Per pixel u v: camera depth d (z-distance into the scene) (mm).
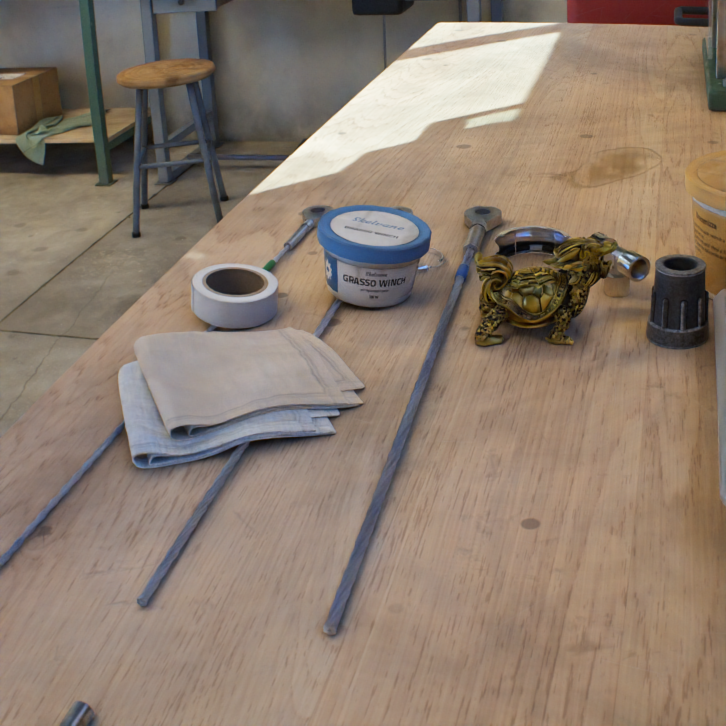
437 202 903
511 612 435
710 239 693
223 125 4352
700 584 445
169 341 635
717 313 624
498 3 3929
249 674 398
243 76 4263
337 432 573
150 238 3381
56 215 3615
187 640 416
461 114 1158
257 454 552
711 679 390
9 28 4349
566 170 972
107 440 556
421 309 713
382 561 469
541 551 473
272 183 963
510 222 856
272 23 4166
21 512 497
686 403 590
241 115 4324
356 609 438
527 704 383
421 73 1344
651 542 476
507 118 1138
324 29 4143
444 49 1475
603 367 633
